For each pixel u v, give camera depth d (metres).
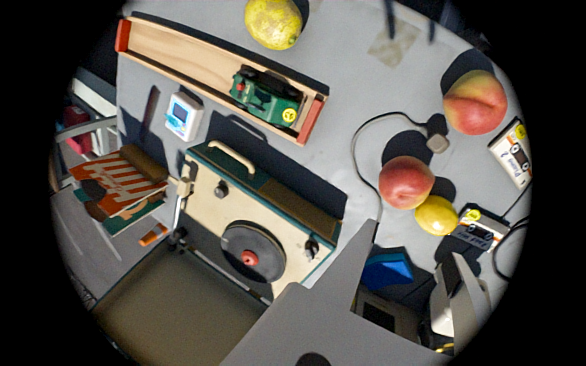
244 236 0.399
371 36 0.285
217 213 0.418
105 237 2.934
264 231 0.392
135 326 0.390
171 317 0.432
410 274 0.399
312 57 0.326
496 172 0.293
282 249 0.395
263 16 0.260
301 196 0.423
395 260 0.400
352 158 0.365
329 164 0.391
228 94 0.395
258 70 0.357
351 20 0.285
